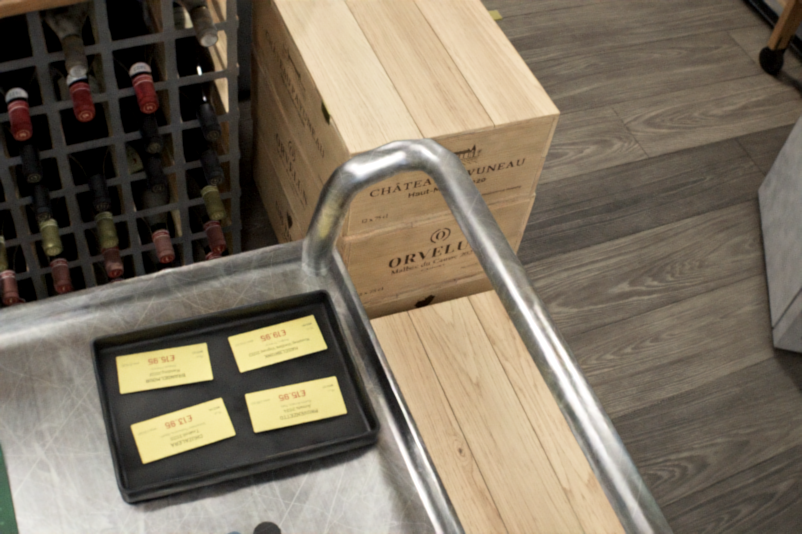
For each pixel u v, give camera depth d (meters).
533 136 1.406
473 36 1.478
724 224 2.051
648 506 0.471
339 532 0.570
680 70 2.385
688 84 2.352
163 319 0.654
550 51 2.369
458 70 1.421
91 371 0.621
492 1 2.480
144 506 0.566
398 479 0.597
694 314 1.881
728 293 1.926
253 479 0.586
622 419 1.709
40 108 1.369
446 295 1.662
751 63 2.448
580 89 2.286
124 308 0.656
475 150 1.382
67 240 1.675
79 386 0.613
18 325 0.633
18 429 0.588
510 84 1.413
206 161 1.552
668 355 1.810
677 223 2.036
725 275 1.956
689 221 2.044
